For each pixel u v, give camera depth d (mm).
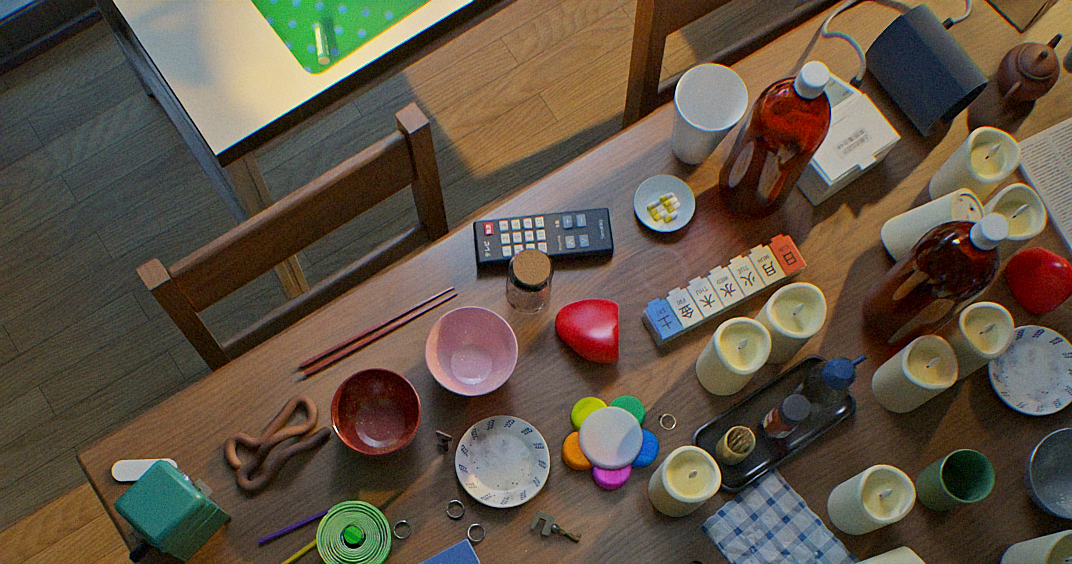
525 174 2033
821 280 1266
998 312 1167
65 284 2002
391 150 1170
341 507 1191
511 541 1221
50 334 1987
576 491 1229
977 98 1300
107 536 1931
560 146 2041
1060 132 1286
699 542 1220
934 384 1143
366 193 1212
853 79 1251
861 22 1316
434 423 1241
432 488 1230
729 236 1275
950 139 1292
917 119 1255
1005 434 1238
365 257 1346
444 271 1269
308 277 2003
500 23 2079
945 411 1242
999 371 1238
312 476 1232
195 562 1218
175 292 1155
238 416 1243
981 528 1222
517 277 1178
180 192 2029
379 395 1226
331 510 1190
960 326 1157
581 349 1217
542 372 1250
